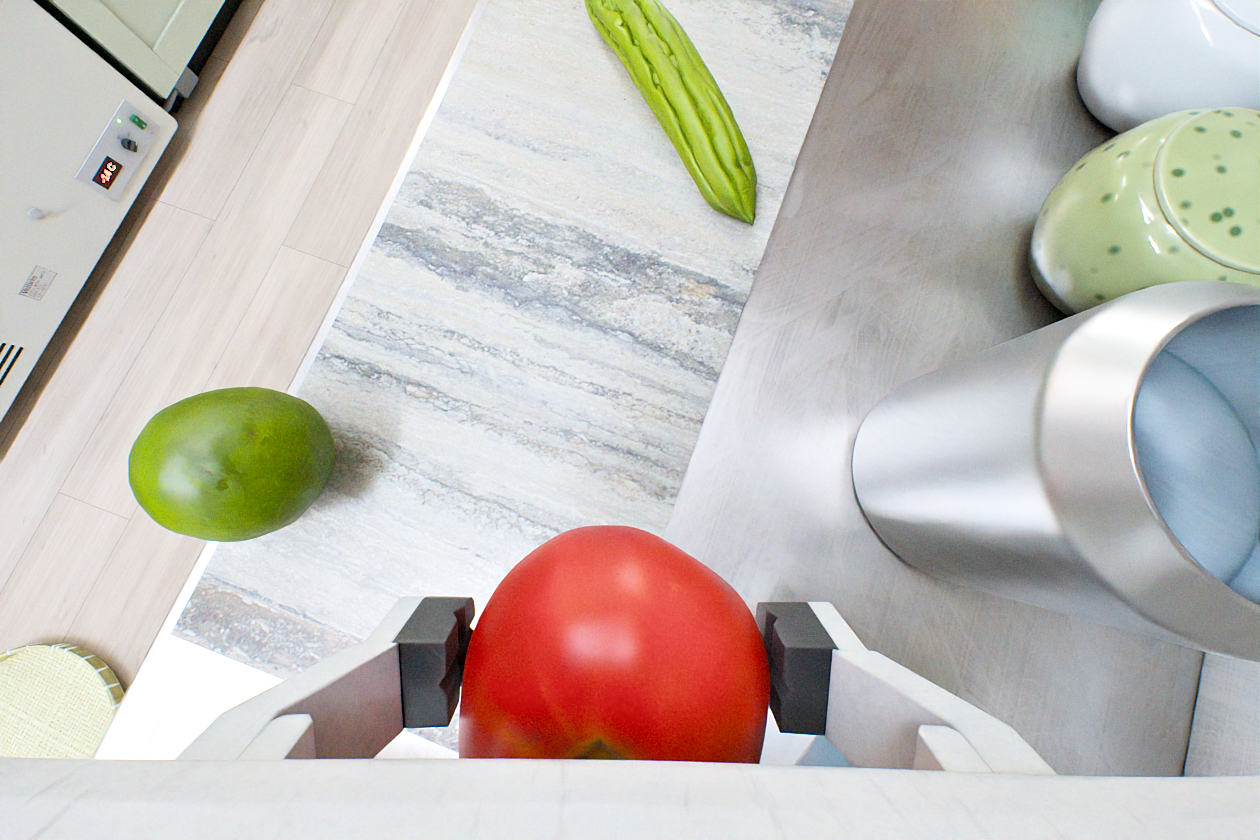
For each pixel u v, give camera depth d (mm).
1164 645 239
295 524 256
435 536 253
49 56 1019
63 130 1081
